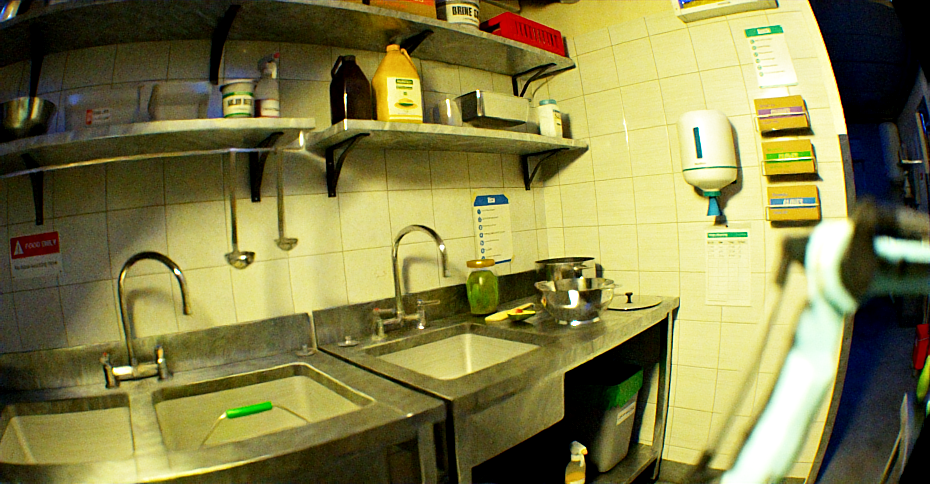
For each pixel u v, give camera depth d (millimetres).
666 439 1753
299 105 1469
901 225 172
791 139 1224
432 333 1610
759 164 1358
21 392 792
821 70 1031
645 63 1687
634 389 1655
